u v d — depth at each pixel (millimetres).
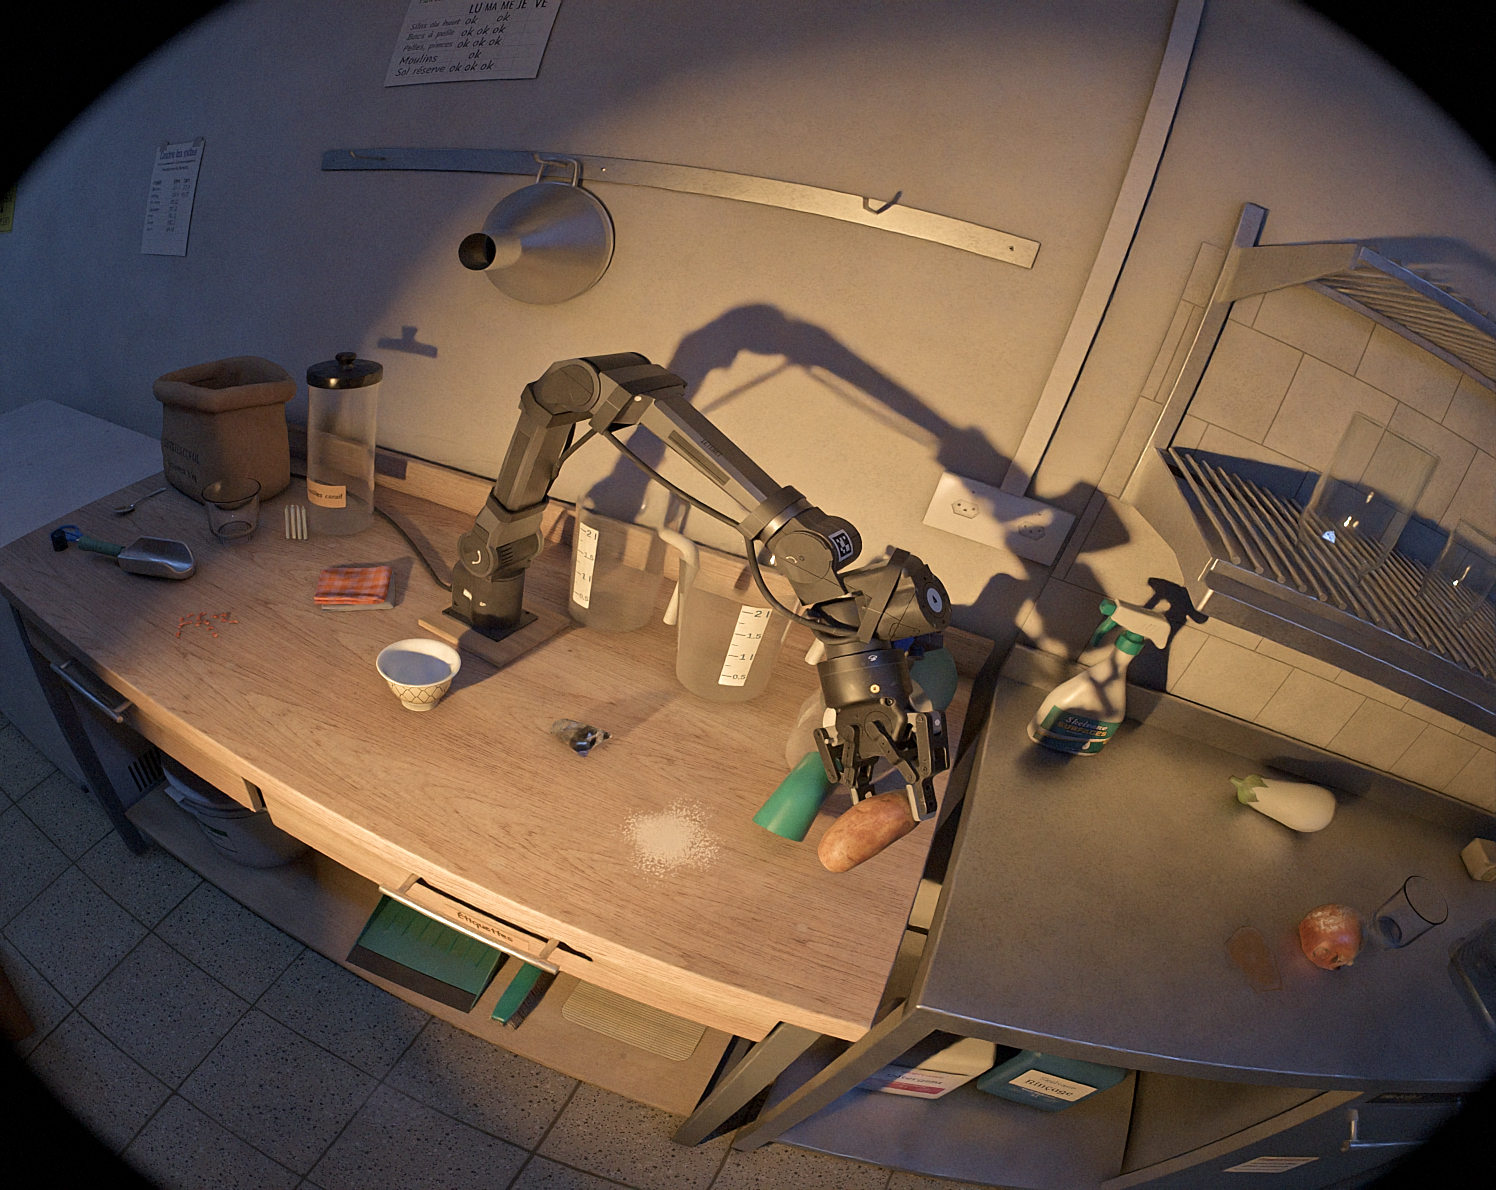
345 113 894
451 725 806
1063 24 602
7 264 1325
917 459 988
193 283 1165
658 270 942
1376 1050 553
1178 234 723
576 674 932
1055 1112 1074
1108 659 897
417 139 902
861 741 690
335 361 970
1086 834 832
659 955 618
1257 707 1006
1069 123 686
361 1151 911
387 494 1222
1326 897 783
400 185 954
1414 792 958
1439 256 594
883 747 662
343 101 880
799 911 693
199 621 832
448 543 1127
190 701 720
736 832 768
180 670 754
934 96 714
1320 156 591
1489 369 567
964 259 827
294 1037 1077
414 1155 941
